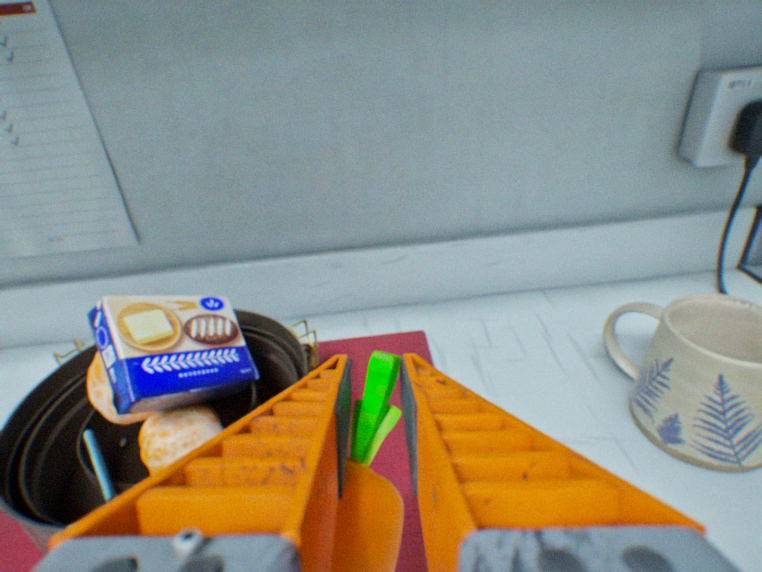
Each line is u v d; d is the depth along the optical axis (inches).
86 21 15.69
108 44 16.07
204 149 18.06
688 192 20.44
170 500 2.46
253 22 16.04
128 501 2.41
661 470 13.30
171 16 15.78
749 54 17.72
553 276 21.30
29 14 15.43
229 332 14.29
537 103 18.08
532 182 19.69
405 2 16.06
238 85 17.01
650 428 13.93
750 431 12.17
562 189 19.95
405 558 11.73
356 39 16.53
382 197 19.56
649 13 16.77
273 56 16.61
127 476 14.52
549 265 20.99
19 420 13.31
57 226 19.13
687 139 18.81
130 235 19.45
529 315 20.07
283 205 19.43
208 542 2.04
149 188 18.68
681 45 17.39
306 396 4.34
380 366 5.37
